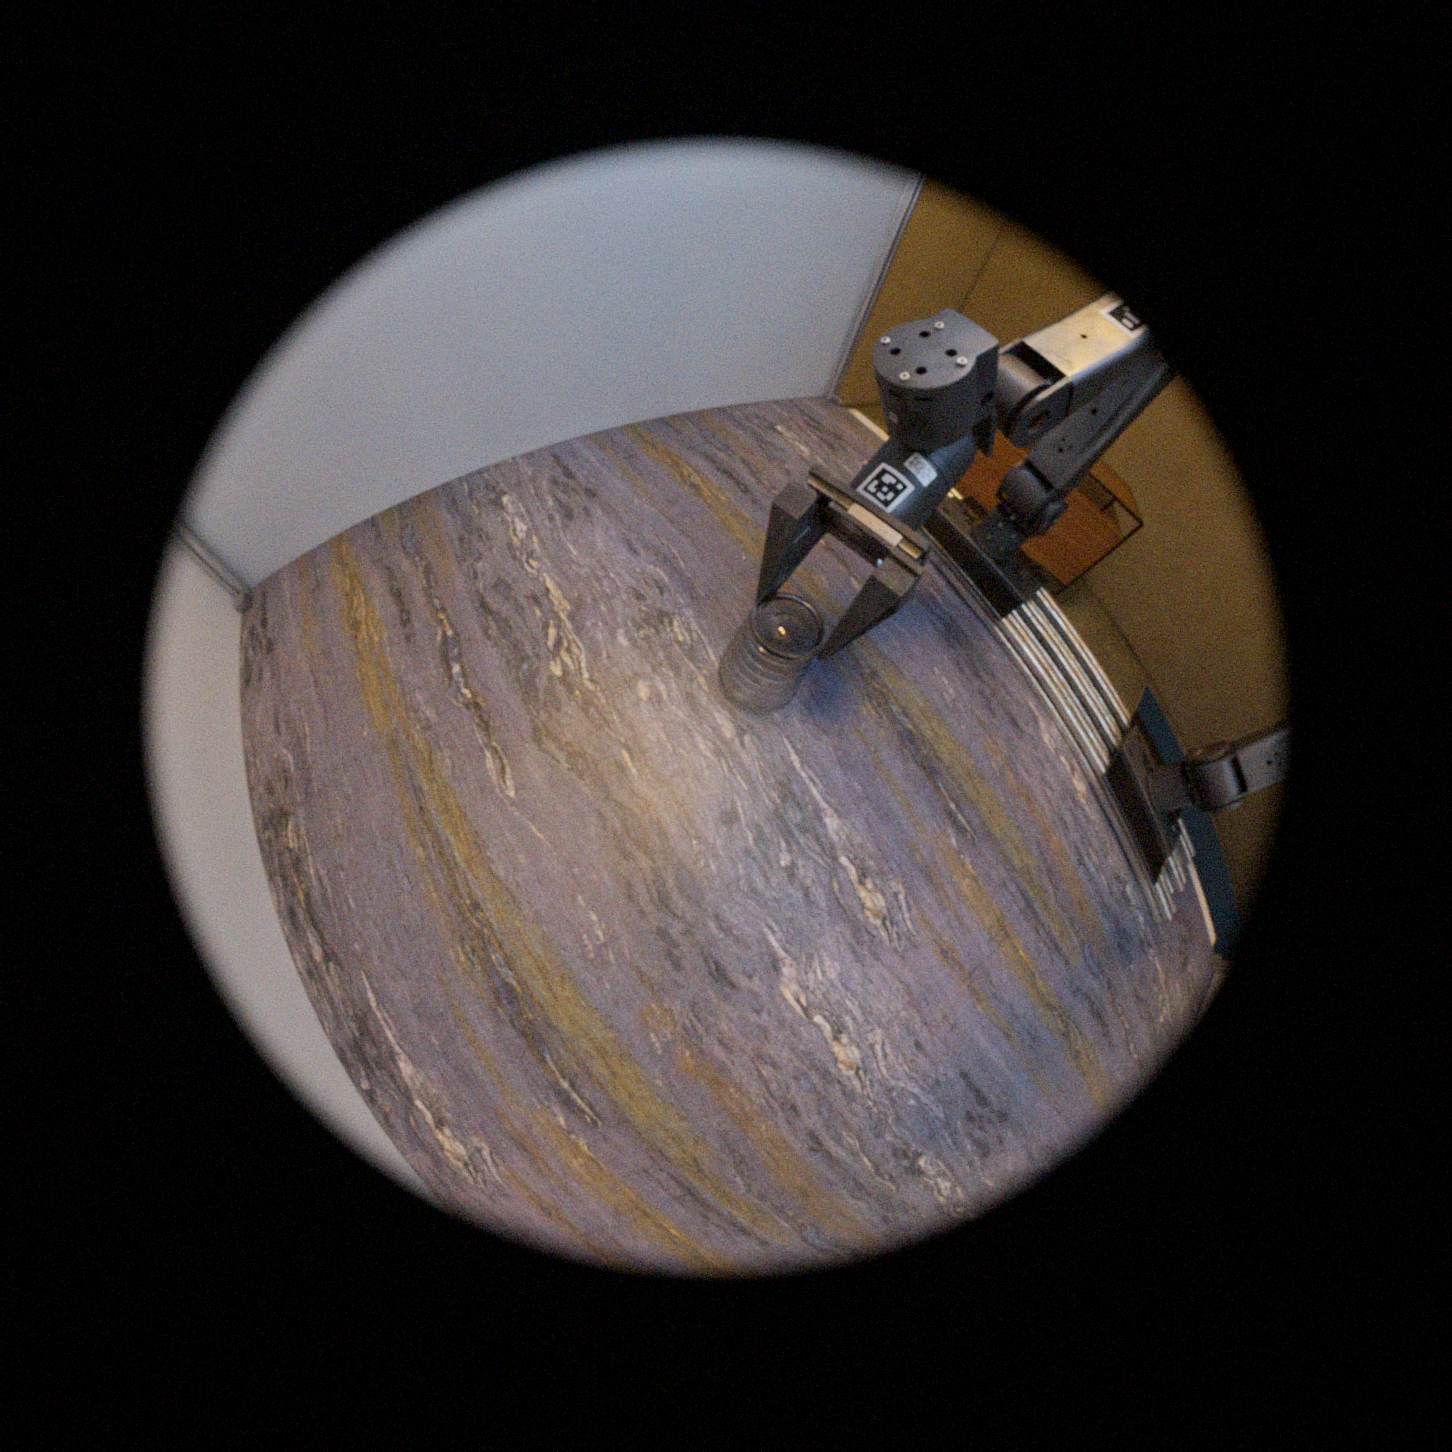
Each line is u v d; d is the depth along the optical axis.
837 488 0.247
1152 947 0.343
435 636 0.354
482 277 0.241
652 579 0.417
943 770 0.389
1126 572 1.836
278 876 0.240
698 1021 0.272
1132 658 1.964
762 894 0.318
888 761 0.382
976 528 0.478
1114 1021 0.299
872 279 0.425
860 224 0.329
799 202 0.282
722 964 0.292
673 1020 0.269
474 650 0.356
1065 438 0.308
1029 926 0.337
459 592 0.376
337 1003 0.215
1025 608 0.471
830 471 0.547
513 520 0.422
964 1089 0.264
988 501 1.545
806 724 0.383
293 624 0.328
